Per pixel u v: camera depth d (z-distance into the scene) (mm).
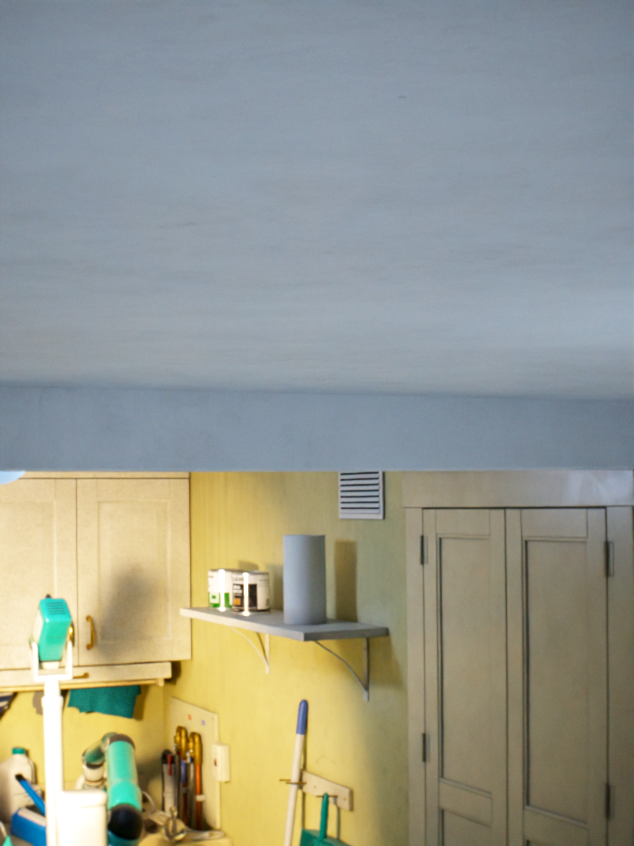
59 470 1915
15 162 632
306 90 529
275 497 3922
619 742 2442
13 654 4234
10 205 725
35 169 647
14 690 4275
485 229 815
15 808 4326
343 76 511
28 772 4378
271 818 3906
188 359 1554
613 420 2348
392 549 3288
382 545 3334
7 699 4391
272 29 457
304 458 2075
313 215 769
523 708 2733
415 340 1395
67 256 884
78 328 1258
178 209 747
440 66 500
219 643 4296
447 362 1629
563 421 2299
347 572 3501
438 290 1057
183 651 4493
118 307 1125
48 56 479
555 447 2287
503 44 474
